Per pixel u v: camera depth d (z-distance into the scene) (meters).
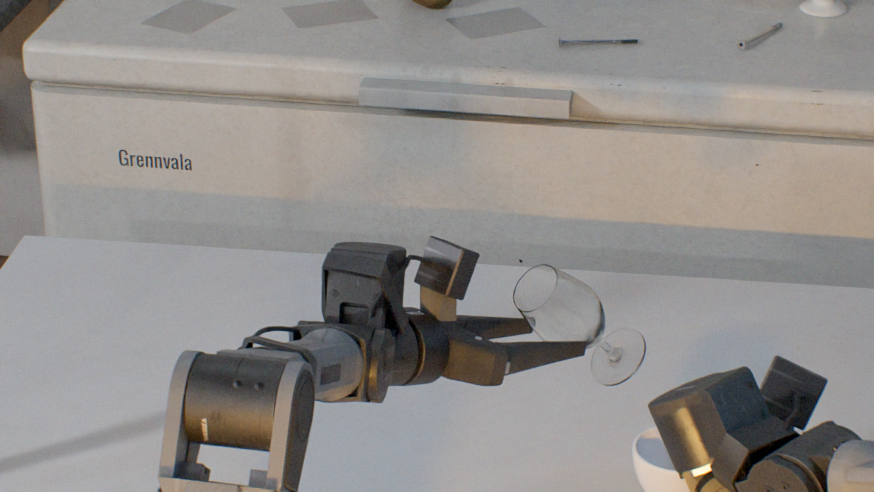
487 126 2.583
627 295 2.352
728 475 1.407
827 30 2.665
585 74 2.537
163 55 2.611
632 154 2.567
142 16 2.715
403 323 1.666
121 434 2.092
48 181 2.728
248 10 2.734
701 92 2.510
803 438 1.396
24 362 2.221
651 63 2.565
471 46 2.617
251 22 2.695
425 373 1.705
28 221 3.572
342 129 2.619
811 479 1.365
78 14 2.722
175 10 2.735
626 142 2.561
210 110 2.639
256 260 2.431
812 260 2.590
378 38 2.643
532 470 2.031
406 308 1.783
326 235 2.692
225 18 2.708
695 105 2.517
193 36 2.650
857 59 2.576
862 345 2.249
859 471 1.341
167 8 2.741
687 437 1.436
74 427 2.104
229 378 1.317
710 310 2.320
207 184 2.688
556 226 2.629
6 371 2.204
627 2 2.758
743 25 2.681
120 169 2.700
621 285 2.374
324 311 1.674
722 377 1.434
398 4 2.753
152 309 2.325
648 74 2.533
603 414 2.124
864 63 2.564
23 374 2.198
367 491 1.999
